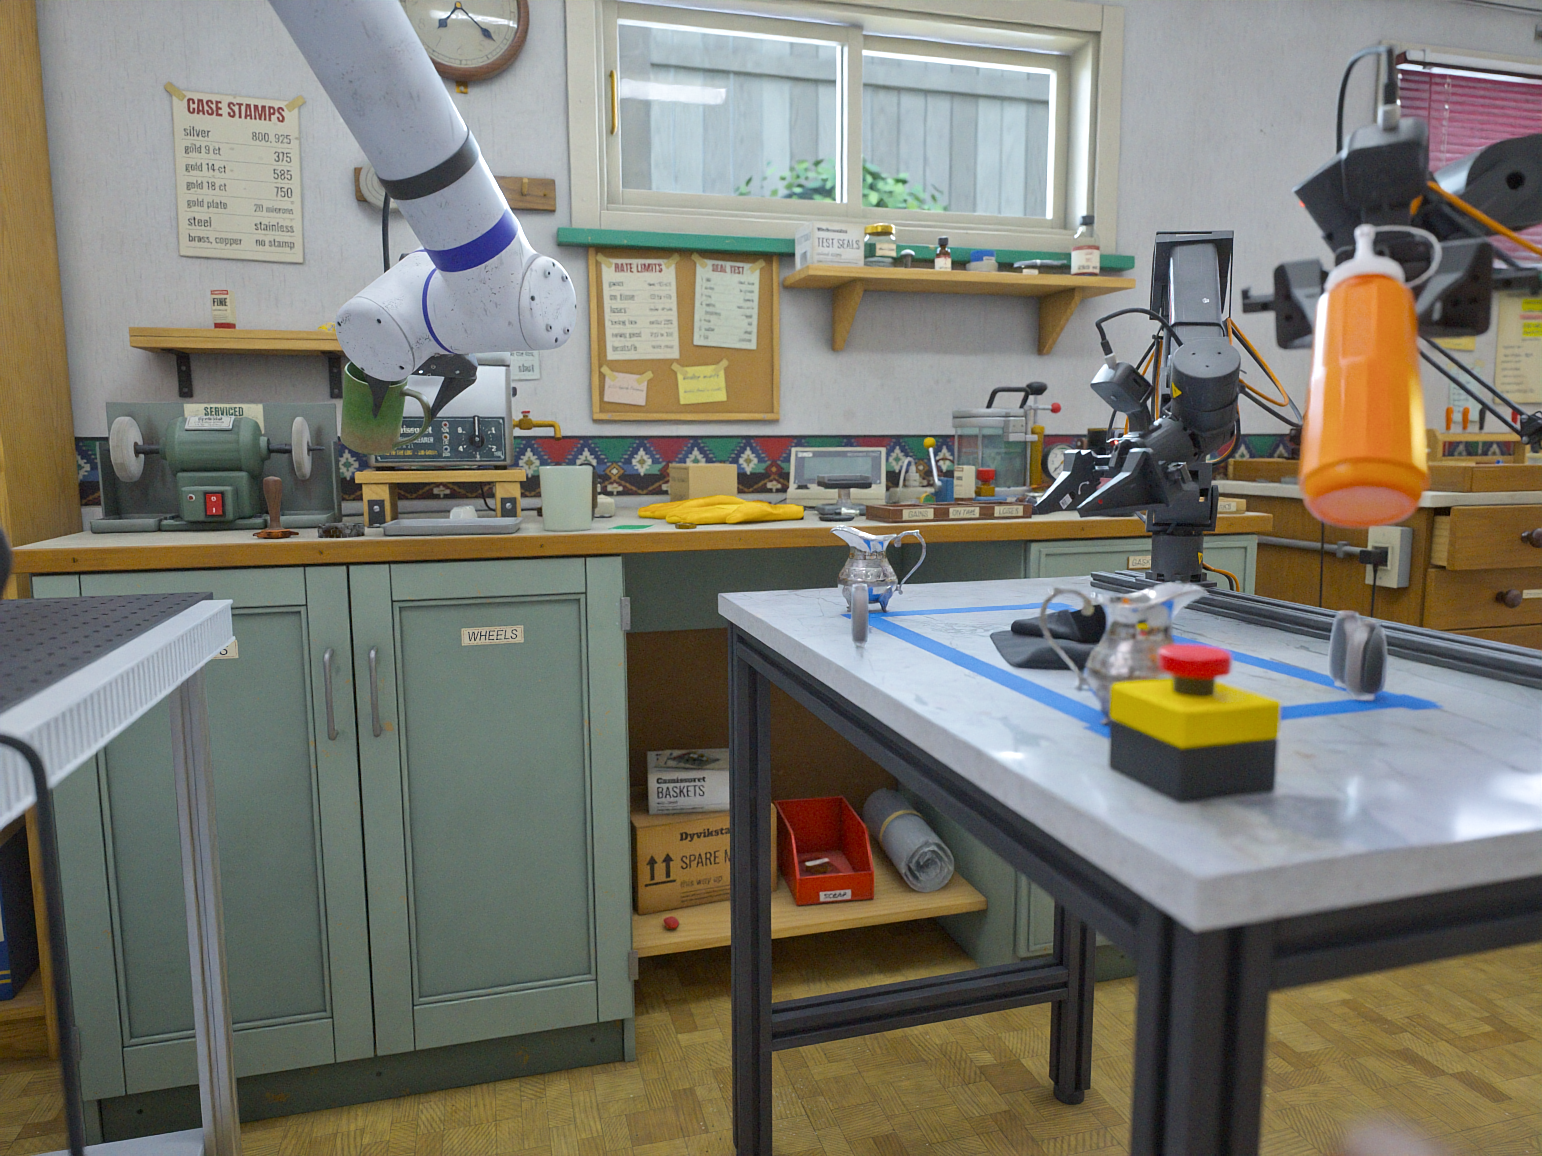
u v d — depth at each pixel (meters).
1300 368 2.583
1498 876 0.542
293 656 1.486
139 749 1.446
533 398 2.093
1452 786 0.611
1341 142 0.793
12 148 1.669
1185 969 0.513
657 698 2.205
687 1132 1.536
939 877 2.069
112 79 1.833
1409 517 1.987
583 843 1.635
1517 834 0.543
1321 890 0.509
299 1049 1.545
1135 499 1.001
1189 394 1.011
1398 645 0.972
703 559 2.189
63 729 0.662
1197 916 0.489
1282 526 2.304
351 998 1.556
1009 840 0.679
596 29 2.044
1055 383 2.405
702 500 1.857
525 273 1.090
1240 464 2.502
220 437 1.638
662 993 1.922
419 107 0.946
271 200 1.920
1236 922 0.496
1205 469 1.248
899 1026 1.488
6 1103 1.610
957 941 2.107
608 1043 1.704
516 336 1.115
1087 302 2.402
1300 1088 1.634
